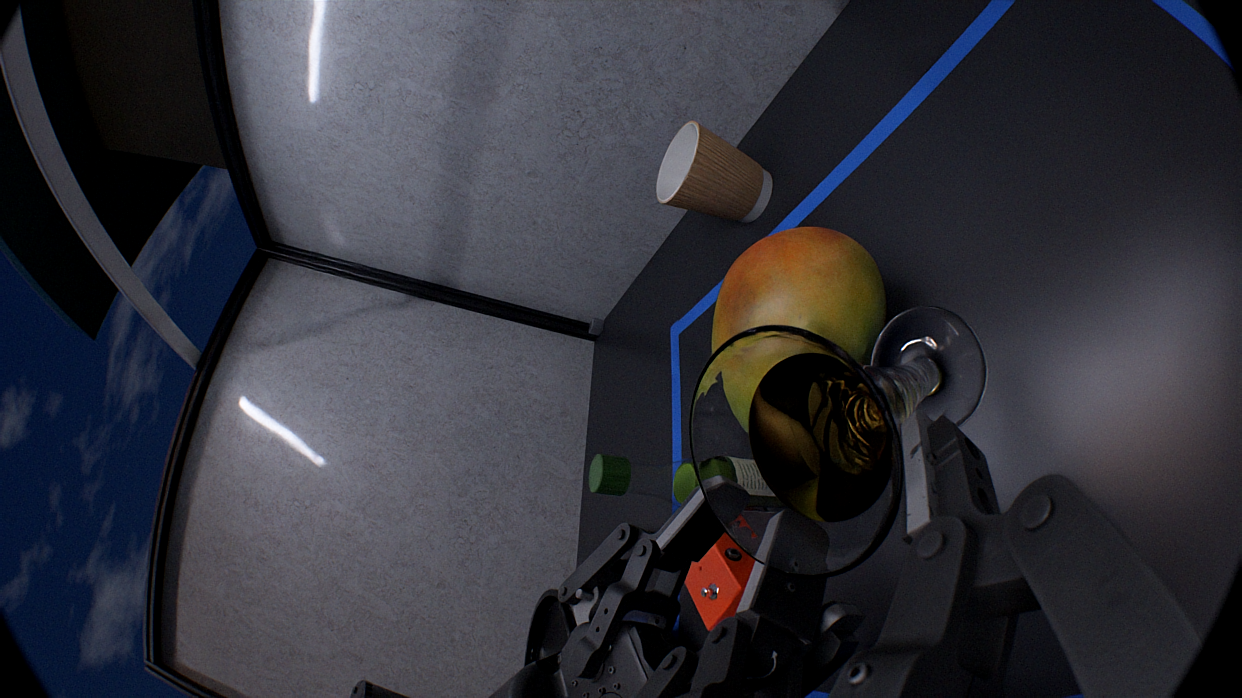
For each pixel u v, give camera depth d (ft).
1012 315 0.535
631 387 2.295
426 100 1.605
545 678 0.451
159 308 1.351
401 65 1.434
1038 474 0.412
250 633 1.310
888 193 0.900
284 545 1.702
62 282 1.358
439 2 1.202
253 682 1.137
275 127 1.610
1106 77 0.265
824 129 1.188
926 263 0.763
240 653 1.201
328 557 1.797
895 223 0.869
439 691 1.638
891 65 0.893
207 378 1.859
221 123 1.411
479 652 1.865
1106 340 0.332
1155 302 0.235
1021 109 0.500
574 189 2.079
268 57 1.247
